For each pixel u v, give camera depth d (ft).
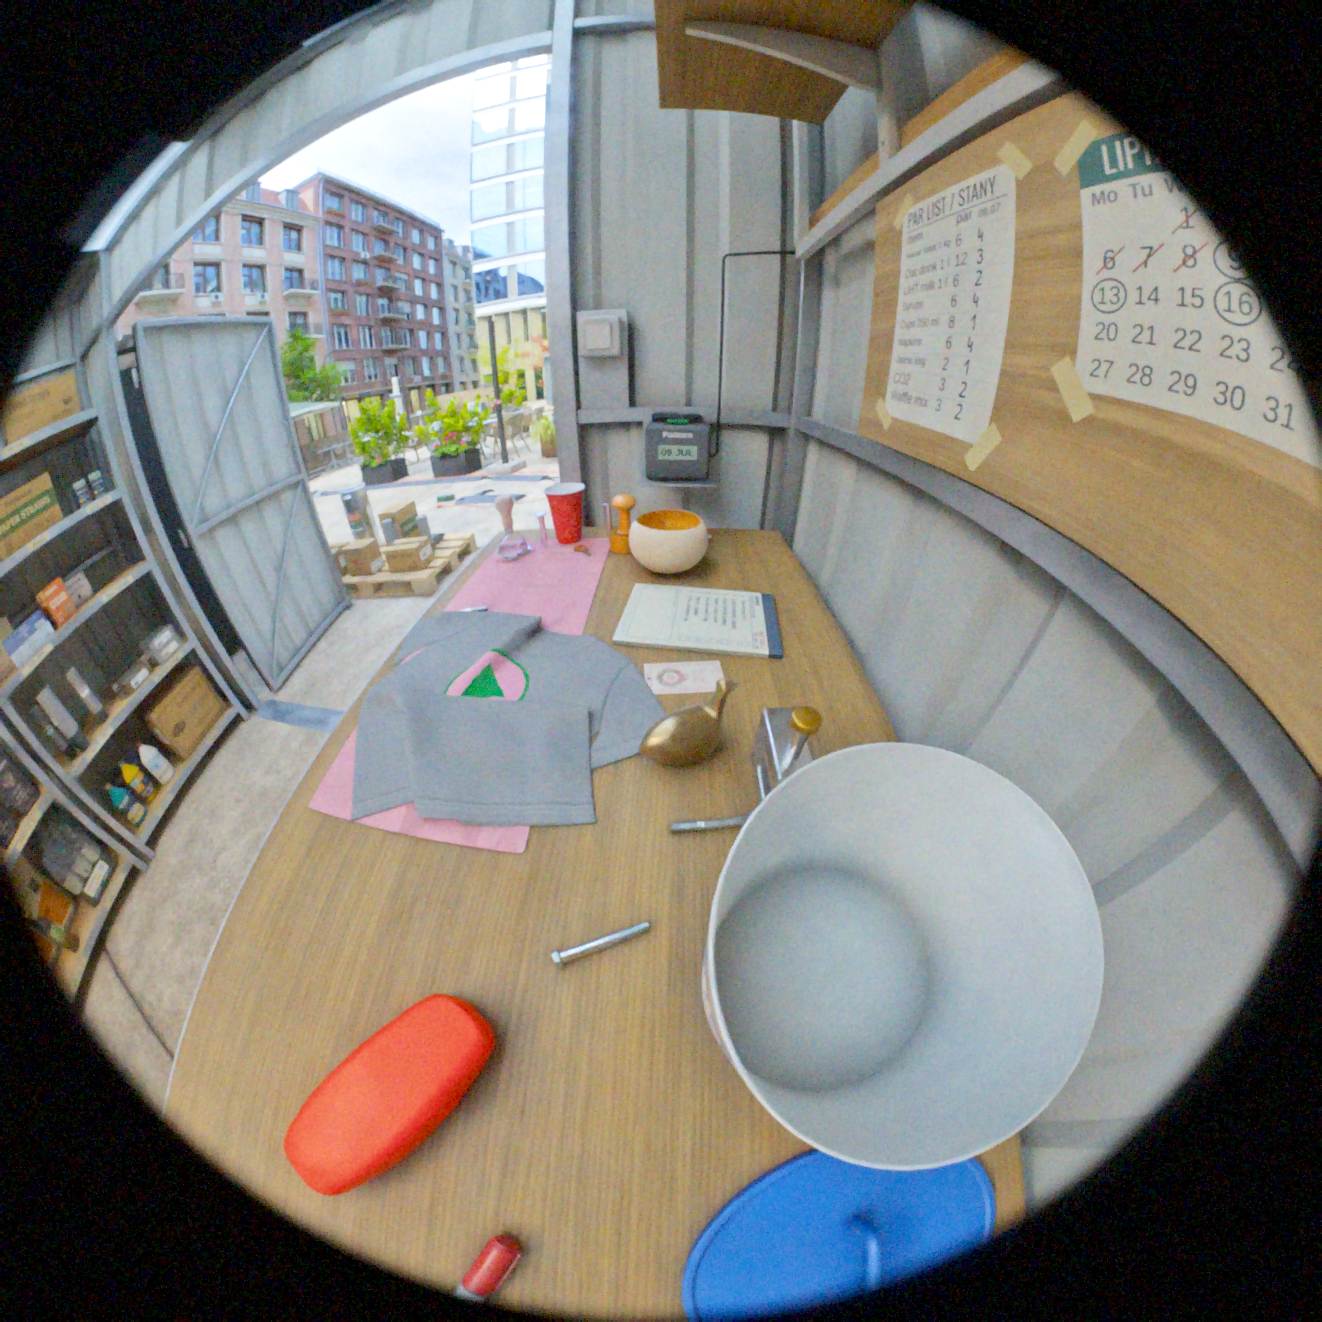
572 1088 0.435
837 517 2.072
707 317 2.100
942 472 0.979
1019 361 0.503
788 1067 0.457
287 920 0.594
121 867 1.578
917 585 1.312
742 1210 0.201
